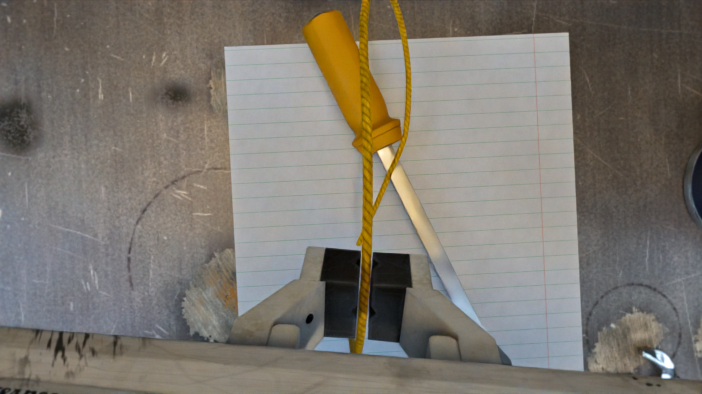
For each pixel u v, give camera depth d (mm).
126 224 252
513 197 257
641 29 258
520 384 81
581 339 259
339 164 254
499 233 257
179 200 253
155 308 253
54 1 250
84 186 251
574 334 259
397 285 118
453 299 241
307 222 254
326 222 255
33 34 250
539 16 257
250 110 253
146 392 76
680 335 260
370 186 125
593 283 259
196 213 253
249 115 253
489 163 257
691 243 260
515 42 256
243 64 253
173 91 252
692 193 253
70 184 251
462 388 80
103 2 251
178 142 252
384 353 256
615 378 84
